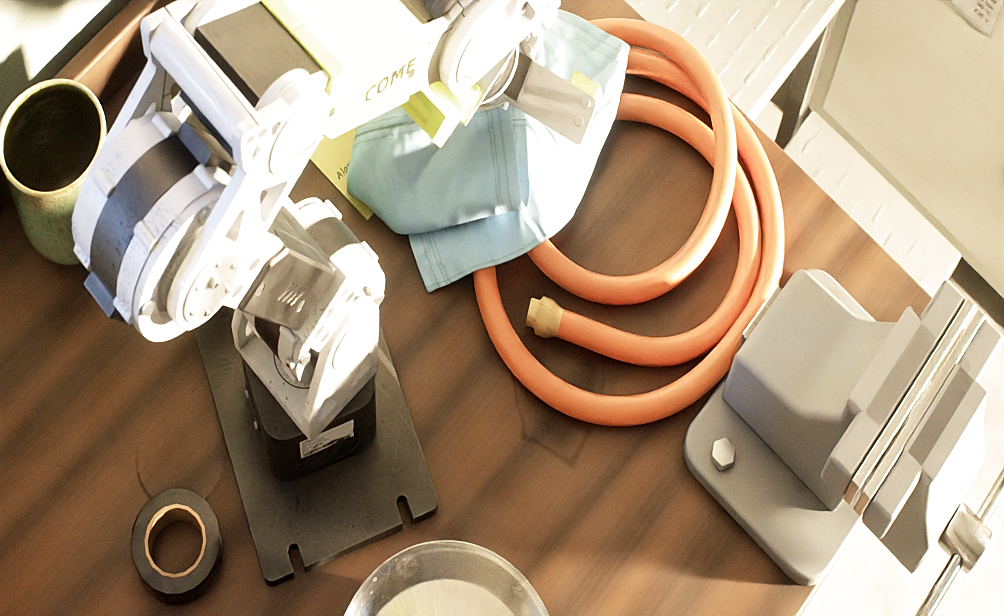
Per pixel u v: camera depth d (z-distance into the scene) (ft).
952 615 6.140
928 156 6.444
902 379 2.987
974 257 6.559
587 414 3.376
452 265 3.536
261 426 3.242
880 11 6.199
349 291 2.902
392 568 3.162
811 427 3.127
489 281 3.506
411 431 3.387
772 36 5.606
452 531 3.321
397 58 2.547
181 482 3.383
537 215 3.514
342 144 3.727
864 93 6.576
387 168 3.561
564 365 3.477
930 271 6.001
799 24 5.628
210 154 2.404
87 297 3.578
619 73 3.687
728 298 3.478
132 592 3.280
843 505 3.266
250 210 2.401
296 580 3.284
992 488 3.146
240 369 3.459
